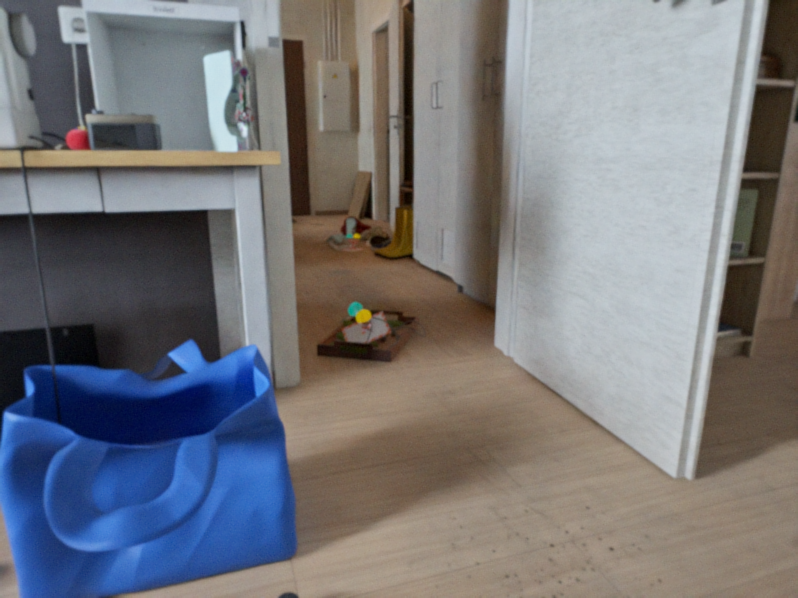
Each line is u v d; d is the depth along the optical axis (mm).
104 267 1553
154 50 1409
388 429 1522
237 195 1099
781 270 2441
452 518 1149
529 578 985
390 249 4130
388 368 1958
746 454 1392
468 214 2776
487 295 2653
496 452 1403
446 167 3208
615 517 1151
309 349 2151
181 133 1475
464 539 1086
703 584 971
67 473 712
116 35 1375
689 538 1087
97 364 1577
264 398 935
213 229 1621
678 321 1229
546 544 1071
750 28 1034
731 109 1066
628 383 1407
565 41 1556
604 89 1410
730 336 2027
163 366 1271
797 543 1073
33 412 1015
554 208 1674
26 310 1517
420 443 1448
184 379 1088
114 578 930
